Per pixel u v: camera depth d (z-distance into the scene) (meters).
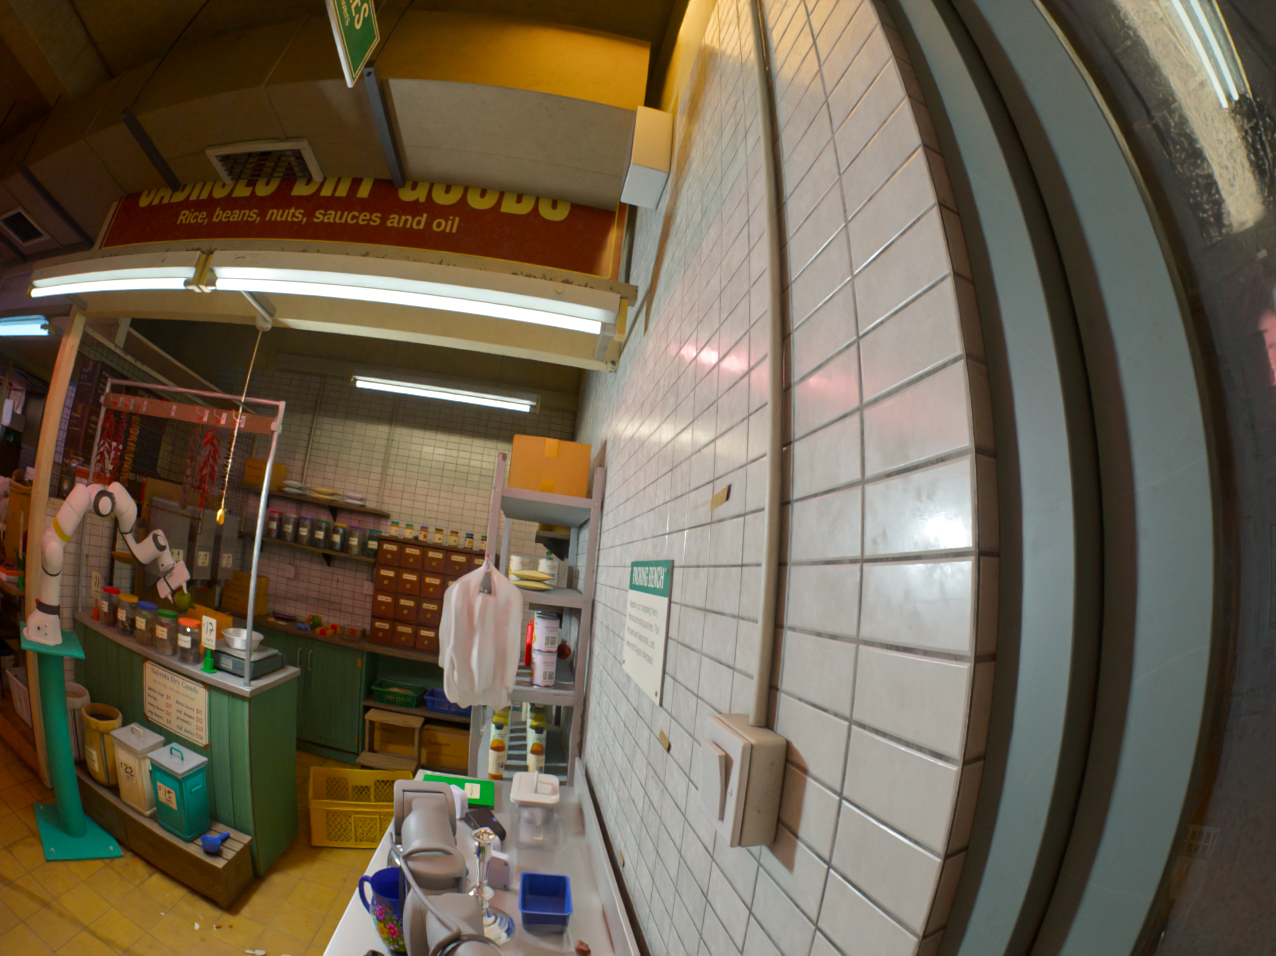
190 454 1.483
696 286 0.786
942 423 0.240
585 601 1.527
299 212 1.435
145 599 1.849
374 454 3.430
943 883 0.173
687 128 0.983
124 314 1.265
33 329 1.090
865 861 0.230
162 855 0.957
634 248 1.618
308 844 1.700
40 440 1.029
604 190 1.583
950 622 0.215
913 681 0.234
